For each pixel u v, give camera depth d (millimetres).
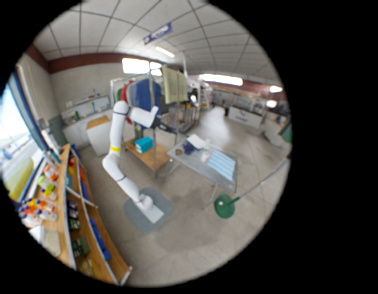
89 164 1661
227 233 297
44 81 788
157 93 1107
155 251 376
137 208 687
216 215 548
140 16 584
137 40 1455
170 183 1198
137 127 1735
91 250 205
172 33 1080
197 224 550
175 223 643
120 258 271
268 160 699
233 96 5773
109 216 760
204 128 2662
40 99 703
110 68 2254
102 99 2623
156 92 1101
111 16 482
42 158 623
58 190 387
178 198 948
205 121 3240
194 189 1005
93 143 1690
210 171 554
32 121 549
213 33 660
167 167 1495
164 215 591
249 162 968
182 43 1482
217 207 604
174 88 661
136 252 373
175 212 775
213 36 752
